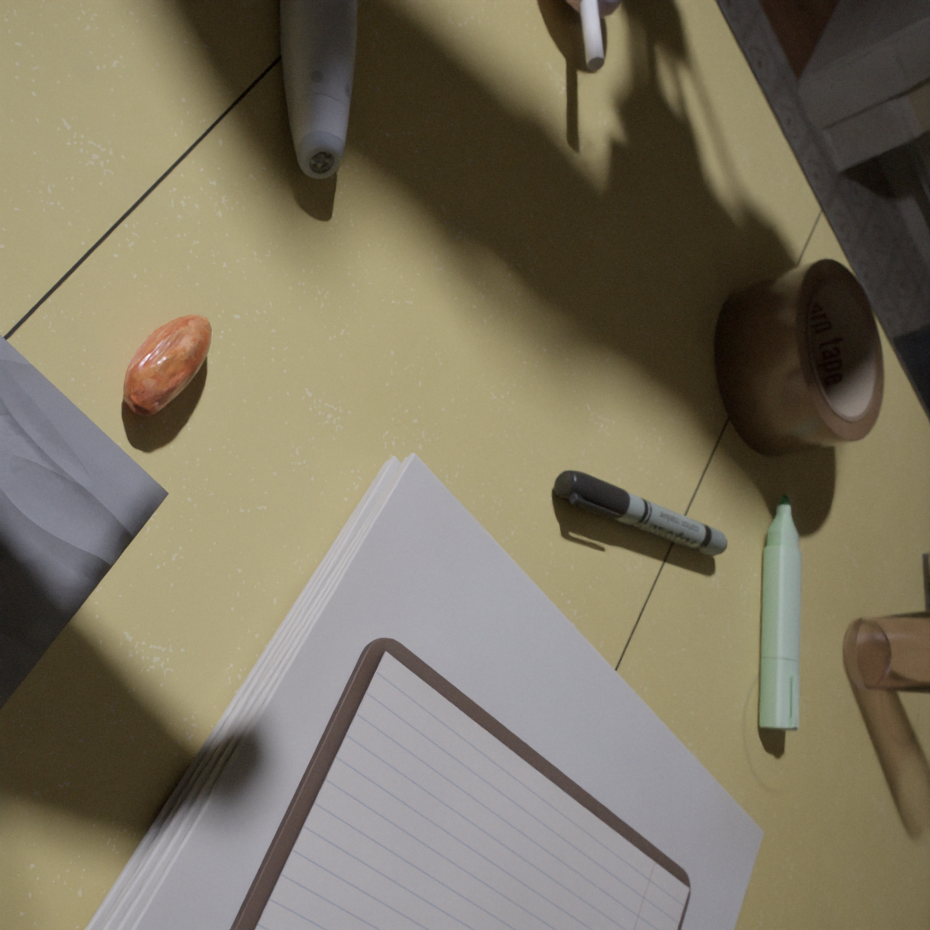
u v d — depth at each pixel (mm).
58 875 291
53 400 299
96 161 313
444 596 369
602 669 427
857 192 2406
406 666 351
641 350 495
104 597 306
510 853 377
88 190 311
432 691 356
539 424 442
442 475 401
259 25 357
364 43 389
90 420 306
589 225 474
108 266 313
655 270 507
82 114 311
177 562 322
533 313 444
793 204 607
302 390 359
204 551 329
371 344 382
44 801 290
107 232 314
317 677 330
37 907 287
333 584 339
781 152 601
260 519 344
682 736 497
